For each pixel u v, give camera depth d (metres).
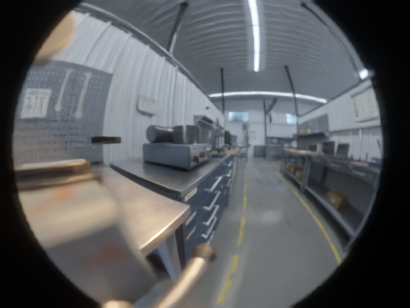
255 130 7.257
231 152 1.473
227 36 2.045
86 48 0.206
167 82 1.075
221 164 0.798
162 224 0.152
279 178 2.511
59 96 0.168
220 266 0.491
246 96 6.749
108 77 0.438
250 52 2.572
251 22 1.236
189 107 1.577
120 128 0.651
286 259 0.329
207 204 0.543
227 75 4.498
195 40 2.356
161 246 0.193
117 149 0.644
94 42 0.226
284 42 1.453
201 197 0.450
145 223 0.145
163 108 1.076
